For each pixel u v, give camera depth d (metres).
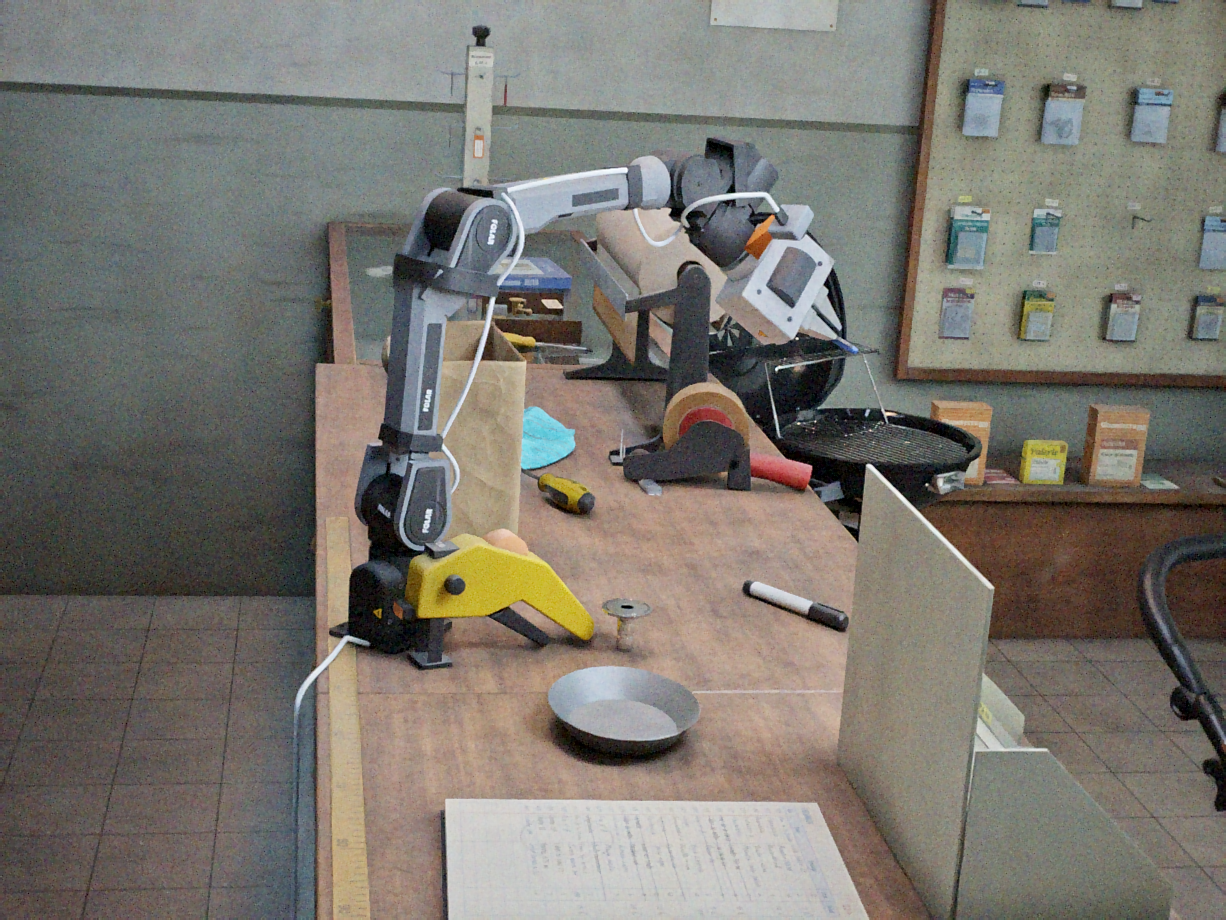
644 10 4.278
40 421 4.321
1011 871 1.336
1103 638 4.609
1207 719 2.091
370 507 1.827
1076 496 4.456
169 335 4.313
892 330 4.587
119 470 4.381
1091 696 4.243
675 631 1.908
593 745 1.613
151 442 4.375
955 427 3.680
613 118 4.335
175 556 4.461
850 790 1.575
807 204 4.465
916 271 4.514
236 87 4.183
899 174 4.480
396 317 1.786
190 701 3.901
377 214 4.311
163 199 4.226
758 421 3.691
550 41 4.264
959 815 1.323
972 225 4.481
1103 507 4.509
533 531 2.194
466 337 2.163
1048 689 4.267
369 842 1.433
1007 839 1.328
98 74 4.129
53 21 4.083
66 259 4.229
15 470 4.343
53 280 4.237
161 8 4.111
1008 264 4.554
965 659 1.317
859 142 4.442
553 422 2.557
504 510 2.016
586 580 2.041
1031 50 4.415
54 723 3.756
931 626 1.389
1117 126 4.500
